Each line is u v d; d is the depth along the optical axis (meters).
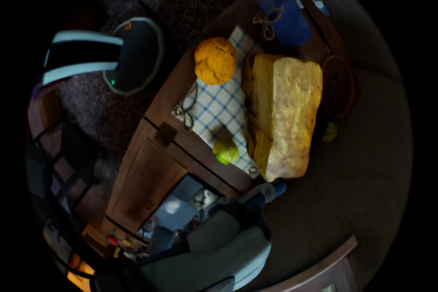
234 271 0.059
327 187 0.326
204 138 0.329
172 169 0.364
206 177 0.379
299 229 0.327
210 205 0.421
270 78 0.144
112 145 1.130
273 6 0.193
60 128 0.957
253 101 0.227
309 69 0.131
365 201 0.192
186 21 0.738
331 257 0.180
